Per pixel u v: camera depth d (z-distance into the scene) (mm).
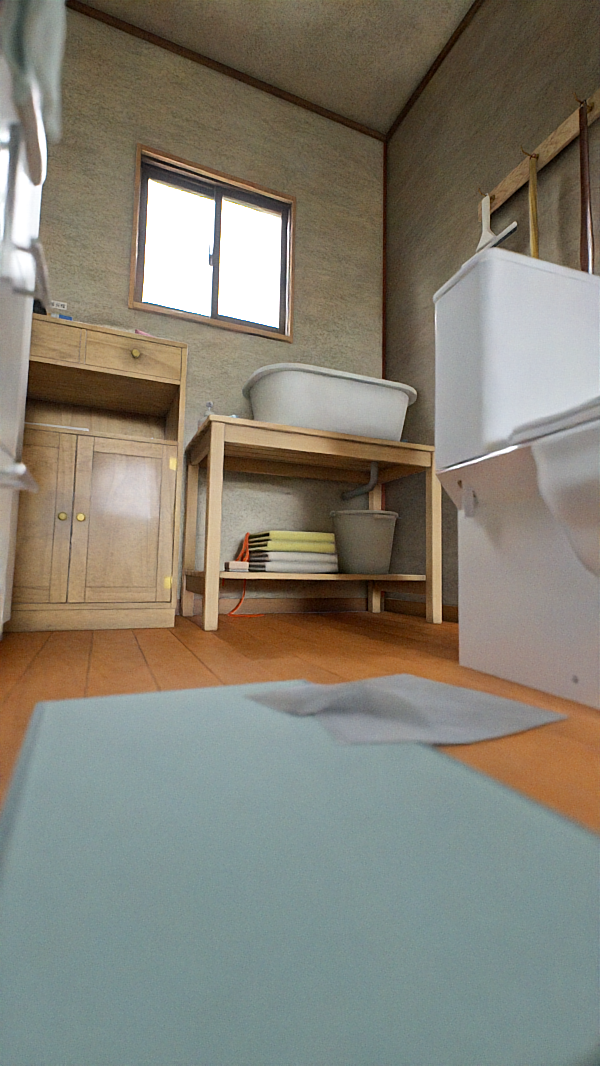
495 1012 200
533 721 607
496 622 882
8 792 385
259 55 2040
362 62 2060
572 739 551
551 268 913
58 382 1532
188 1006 200
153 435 1848
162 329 1908
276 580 2020
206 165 2031
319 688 730
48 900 261
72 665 894
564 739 552
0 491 613
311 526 2102
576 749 520
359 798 384
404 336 2180
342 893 271
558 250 1440
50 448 1374
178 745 489
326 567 1654
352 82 2146
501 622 870
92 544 1399
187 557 1812
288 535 1609
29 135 638
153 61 1973
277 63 2071
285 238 2183
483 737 545
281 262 2166
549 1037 190
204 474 1933
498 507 891
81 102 1849
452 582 1797
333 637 1331
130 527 1444
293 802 375
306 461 1983
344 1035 189
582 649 708
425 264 2060
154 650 1068
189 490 1833
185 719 572
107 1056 179
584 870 297
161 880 279
